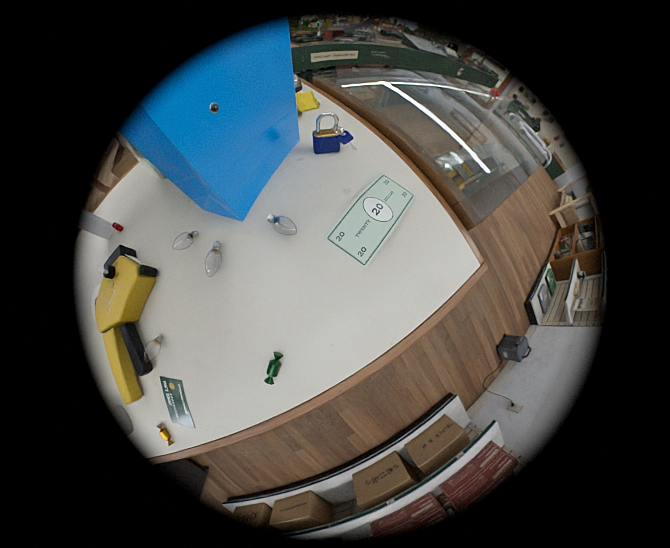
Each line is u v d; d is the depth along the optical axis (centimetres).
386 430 98.5
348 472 79.1
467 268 23.5
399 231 23.3
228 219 21.5
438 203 25.0
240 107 11.1
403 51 80.8
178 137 7.8
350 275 21.7
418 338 21.0
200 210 21.4
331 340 20.1
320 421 96.8
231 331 19.1
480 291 123.6
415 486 50.2
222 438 15.9
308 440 92.8
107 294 13.4
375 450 91.9
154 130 7.3
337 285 21.3
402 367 108.2
